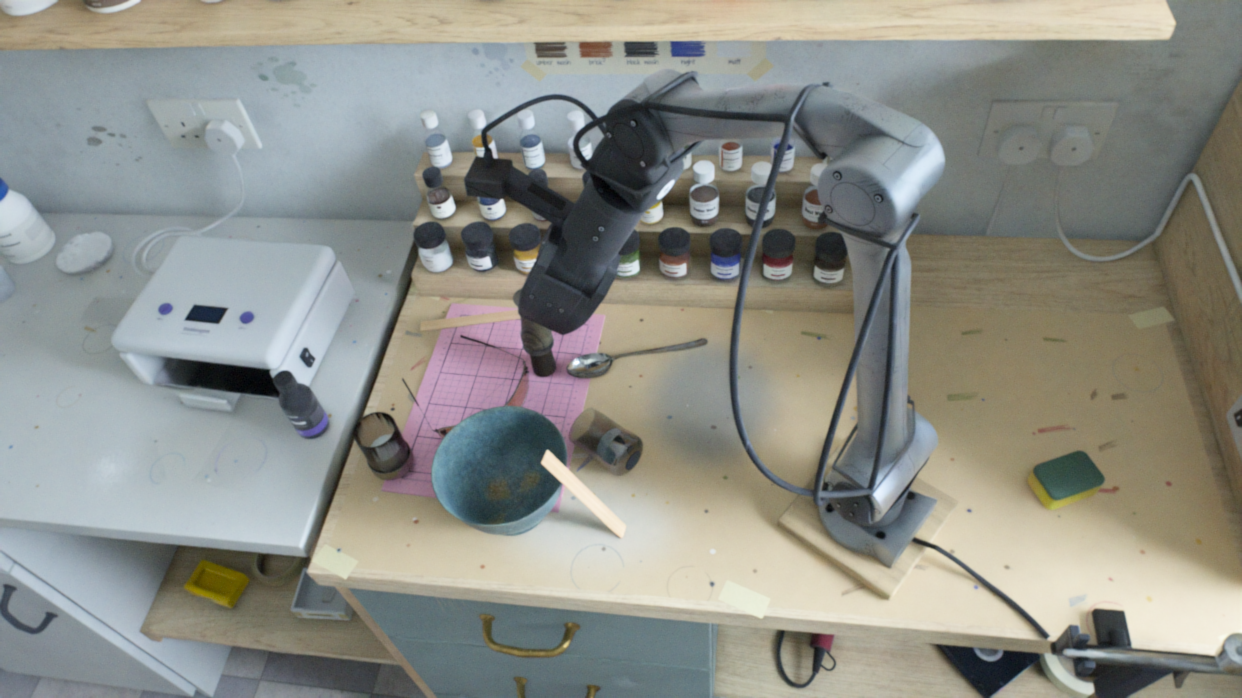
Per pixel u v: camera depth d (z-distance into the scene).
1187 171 1.118
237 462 1.111
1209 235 1.033
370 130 1.252
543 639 1.153
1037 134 1.085
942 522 0.955
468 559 0.998
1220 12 0.951
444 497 0.959
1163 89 1.033
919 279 1.187
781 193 1.151
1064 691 1.260
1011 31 0.825
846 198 0.630
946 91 1.077
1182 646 0.864
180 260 1.198
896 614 0.912
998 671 1.268
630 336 1.175
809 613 0.922
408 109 1.213
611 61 1.108
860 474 0.848
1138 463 0.989
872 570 0.929
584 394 1.120
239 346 1.090
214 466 1.111
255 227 1.385
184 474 1.108
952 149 1.143
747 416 1.079
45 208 1.484
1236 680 1.247
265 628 1.570
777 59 1.074
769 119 0.652
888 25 0.838
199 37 0.957
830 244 1.097
